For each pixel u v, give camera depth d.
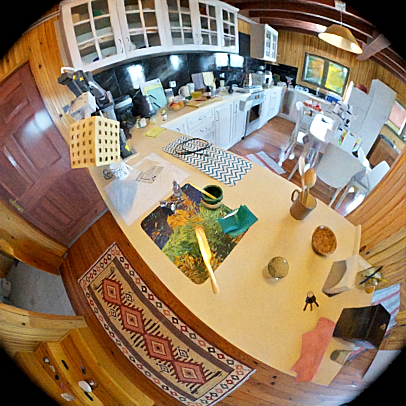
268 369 0.585
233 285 0.381
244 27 1.240
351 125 1.802
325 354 0.169
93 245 1.419
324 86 1.987
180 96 1.446
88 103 0.304
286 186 0.586
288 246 0.430
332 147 0.934
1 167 0.372
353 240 0.388
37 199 0.870
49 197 1.001
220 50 1.135
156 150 0.830
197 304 0.355
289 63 2.147
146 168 0.727
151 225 0.520
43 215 0.989
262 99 2.098
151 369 0.644
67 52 0.315
